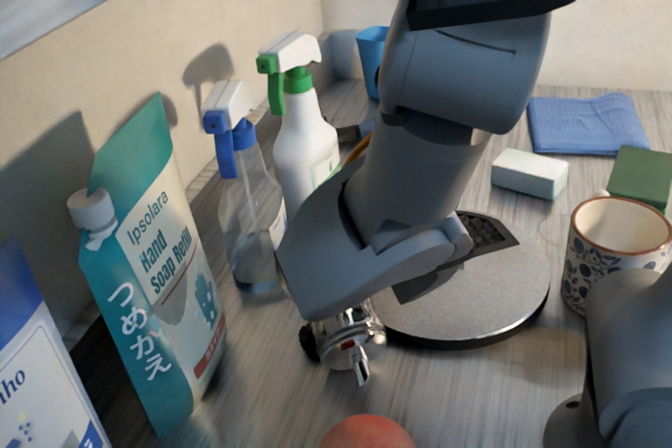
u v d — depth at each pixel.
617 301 0.407
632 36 0.918
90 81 0.518
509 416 0.501
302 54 0.664
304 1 0.964
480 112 0.299
